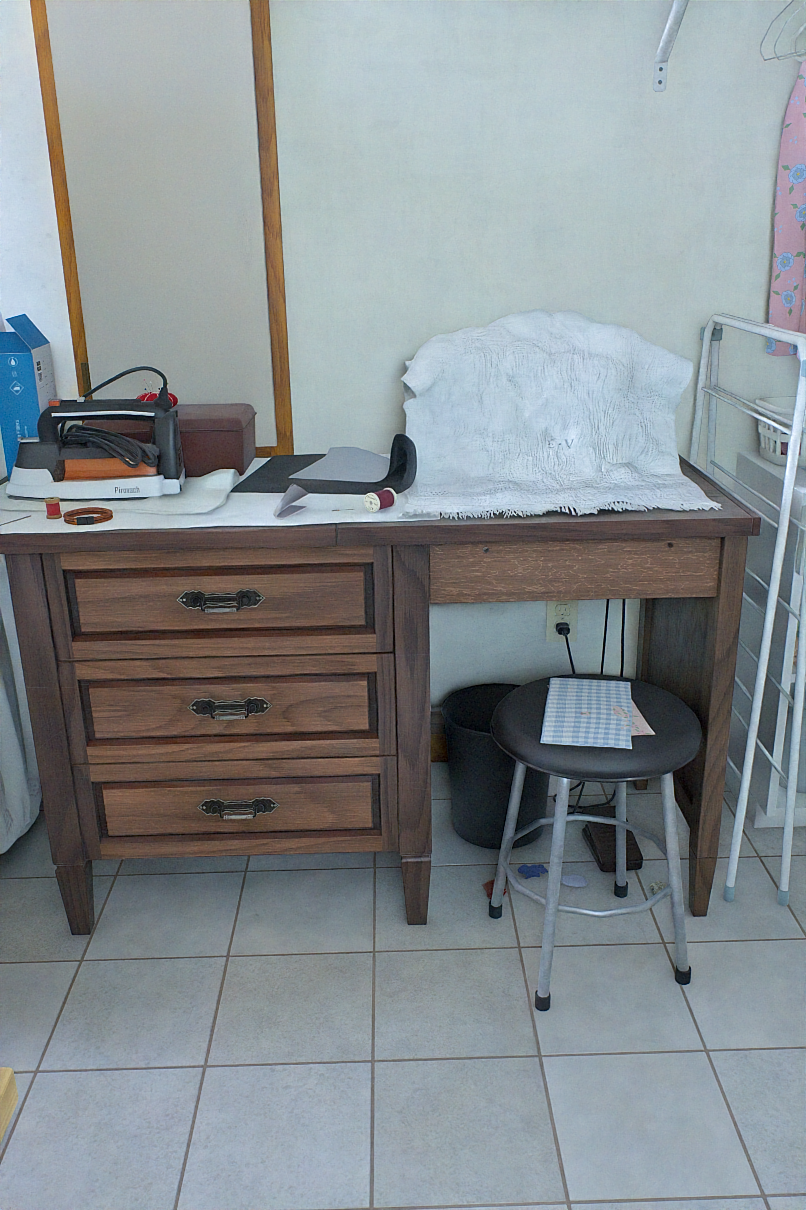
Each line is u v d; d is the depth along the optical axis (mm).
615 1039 1606
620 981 1728
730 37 1949
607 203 2043
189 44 1901
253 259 2030
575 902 1931
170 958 1805
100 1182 1381
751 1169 1383
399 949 1815
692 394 2173
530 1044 1599
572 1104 1489
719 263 2086
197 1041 1618
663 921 1874
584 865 2041
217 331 2074
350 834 1804
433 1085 1527
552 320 1838
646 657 2188
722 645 1693
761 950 1794
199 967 1780
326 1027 1642
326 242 2056
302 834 1804
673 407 1852
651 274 2090
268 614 1660
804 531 1860
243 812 1781
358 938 1844
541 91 1973
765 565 2051
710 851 1826
